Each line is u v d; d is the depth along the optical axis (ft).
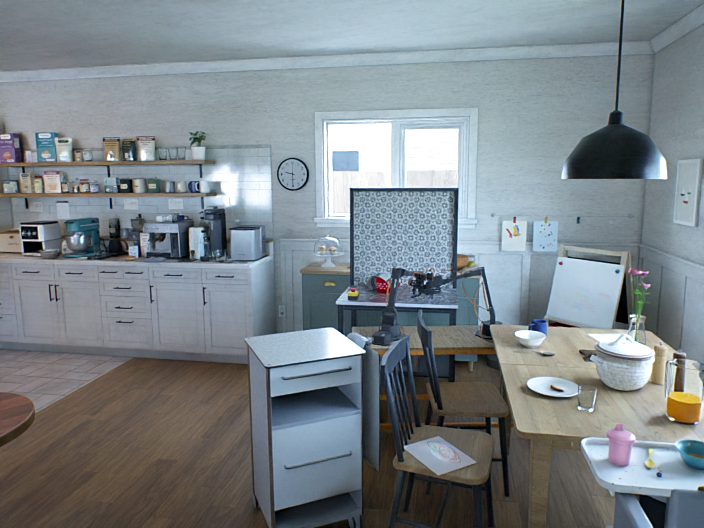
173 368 15.173
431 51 14.783
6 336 16.561
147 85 16.605
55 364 15.538
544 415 6.496
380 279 13.151
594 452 5.527
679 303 12.107
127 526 8.254
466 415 8.789
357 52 15.025
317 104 15.755
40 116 17.416
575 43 14.086
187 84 16.371
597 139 7.288
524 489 9.182
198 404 12.739
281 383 7.254
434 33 13.080
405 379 14.251
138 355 16.100
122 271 15.502
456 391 9.622
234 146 16.372
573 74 14.409
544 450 6.424
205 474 9.712
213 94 16.271
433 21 12.070
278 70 15.811
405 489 9.211
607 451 5.545
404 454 7.438
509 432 10.256
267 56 15.445
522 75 14.641
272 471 7.351
